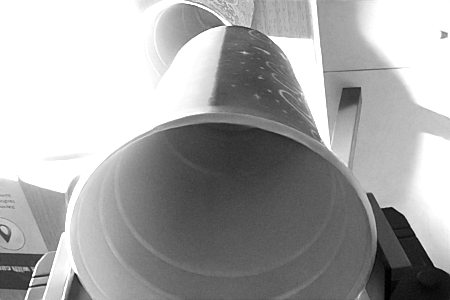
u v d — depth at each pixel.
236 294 0.187
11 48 0.562
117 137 0.584
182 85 0.176
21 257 0.732
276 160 0.232
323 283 0.172
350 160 1.065
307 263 0.182
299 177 0.211
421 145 1.342
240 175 0.235
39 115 0.596
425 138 1.330
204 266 0.195
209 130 0.256
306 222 0.192
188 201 0.218
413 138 1.338
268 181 0.226
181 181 0.224
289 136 0.135
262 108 0.154
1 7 0.551
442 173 1.365
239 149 0.249
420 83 1.267
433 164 1.359
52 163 0.637
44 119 0.597
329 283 0.170
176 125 0.136
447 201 1.400
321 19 1.251
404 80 1.273
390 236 0.157
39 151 0.621
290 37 0.492
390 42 1.238
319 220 0.185
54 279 0.158
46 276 0.167
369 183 1.430
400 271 0.147
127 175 0.188
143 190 0.200
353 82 1.306
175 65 0.207
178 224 0.206
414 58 1.242
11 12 0.546
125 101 0.559
